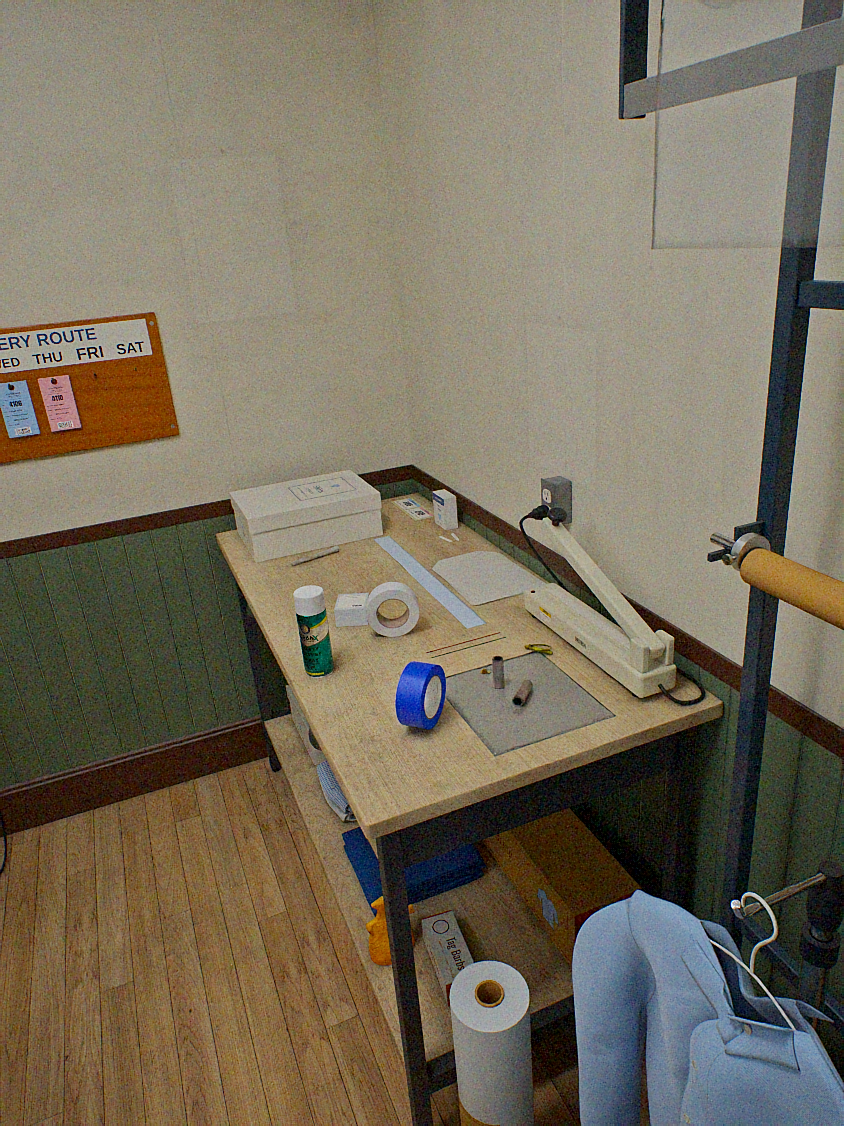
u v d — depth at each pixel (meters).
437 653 1.699
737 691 1.416
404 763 1.358
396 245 2.452
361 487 2.394
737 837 1.286
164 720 2.708
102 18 2.004
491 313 1.973
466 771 1.325
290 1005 1.956
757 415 1.235
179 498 2.481
